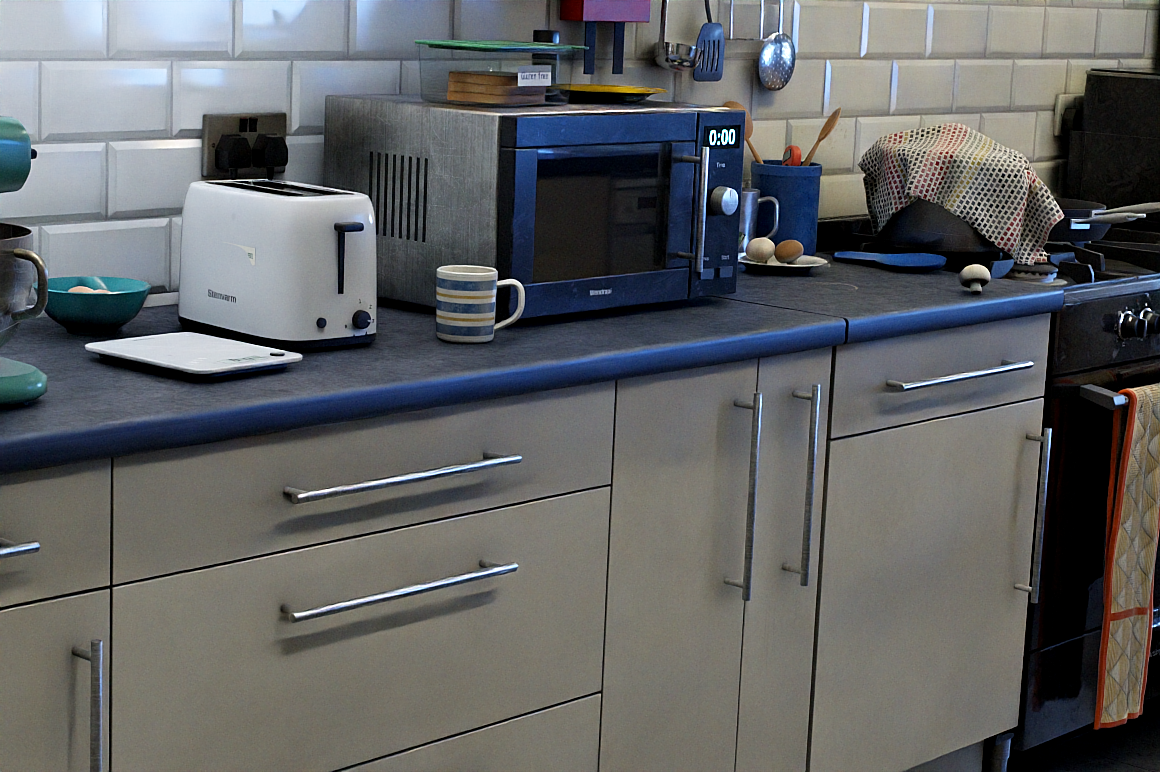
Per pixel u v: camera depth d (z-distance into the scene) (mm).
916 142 4057
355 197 2876
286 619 2637
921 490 3580
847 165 4309
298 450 2611
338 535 2677
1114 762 4211
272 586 2614
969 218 3965
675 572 3155
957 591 3704
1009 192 3963
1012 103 4700
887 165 4034
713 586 3224
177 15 3122
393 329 3056
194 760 2568
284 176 3304
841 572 3452
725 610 3253
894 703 3617
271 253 2827
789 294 3552
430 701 2835
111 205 3092
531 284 3102
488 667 2904
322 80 3328
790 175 3969
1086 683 4060
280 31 3257
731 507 3226
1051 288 3754
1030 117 4756
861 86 4303
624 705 3118
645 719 3156
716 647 3251
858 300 3519
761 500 3276
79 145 3040
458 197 3120
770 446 3272
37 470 2352
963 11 4514
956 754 3905
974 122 4604
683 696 3212
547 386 2875
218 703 2581
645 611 3120
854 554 3470
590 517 3005
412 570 2777
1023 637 3882
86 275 3076
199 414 2473
